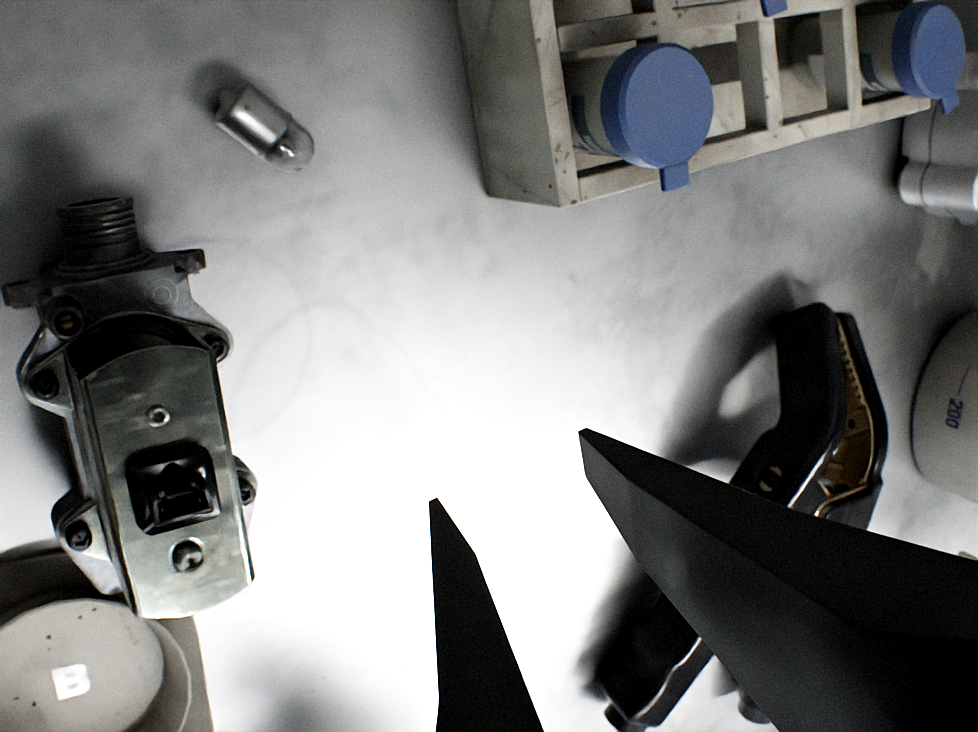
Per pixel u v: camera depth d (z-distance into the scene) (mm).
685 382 388
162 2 250
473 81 302
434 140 304
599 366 362
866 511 392
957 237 471
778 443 379
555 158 277
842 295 429
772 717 124
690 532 118
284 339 293
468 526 347
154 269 230
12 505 260
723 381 400
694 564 122
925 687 88
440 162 307
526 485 357
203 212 271
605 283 354
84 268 226
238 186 274
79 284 221
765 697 123
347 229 296
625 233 354
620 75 256
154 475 204
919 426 477
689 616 132
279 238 285
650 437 385
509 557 361
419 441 328
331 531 318
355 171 293
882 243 437
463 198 315
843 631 97
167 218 266
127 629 281
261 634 312
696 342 386
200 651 299
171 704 287
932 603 92
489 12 280
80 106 245
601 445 135
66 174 248
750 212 386
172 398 206
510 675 102
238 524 221
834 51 336
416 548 337
